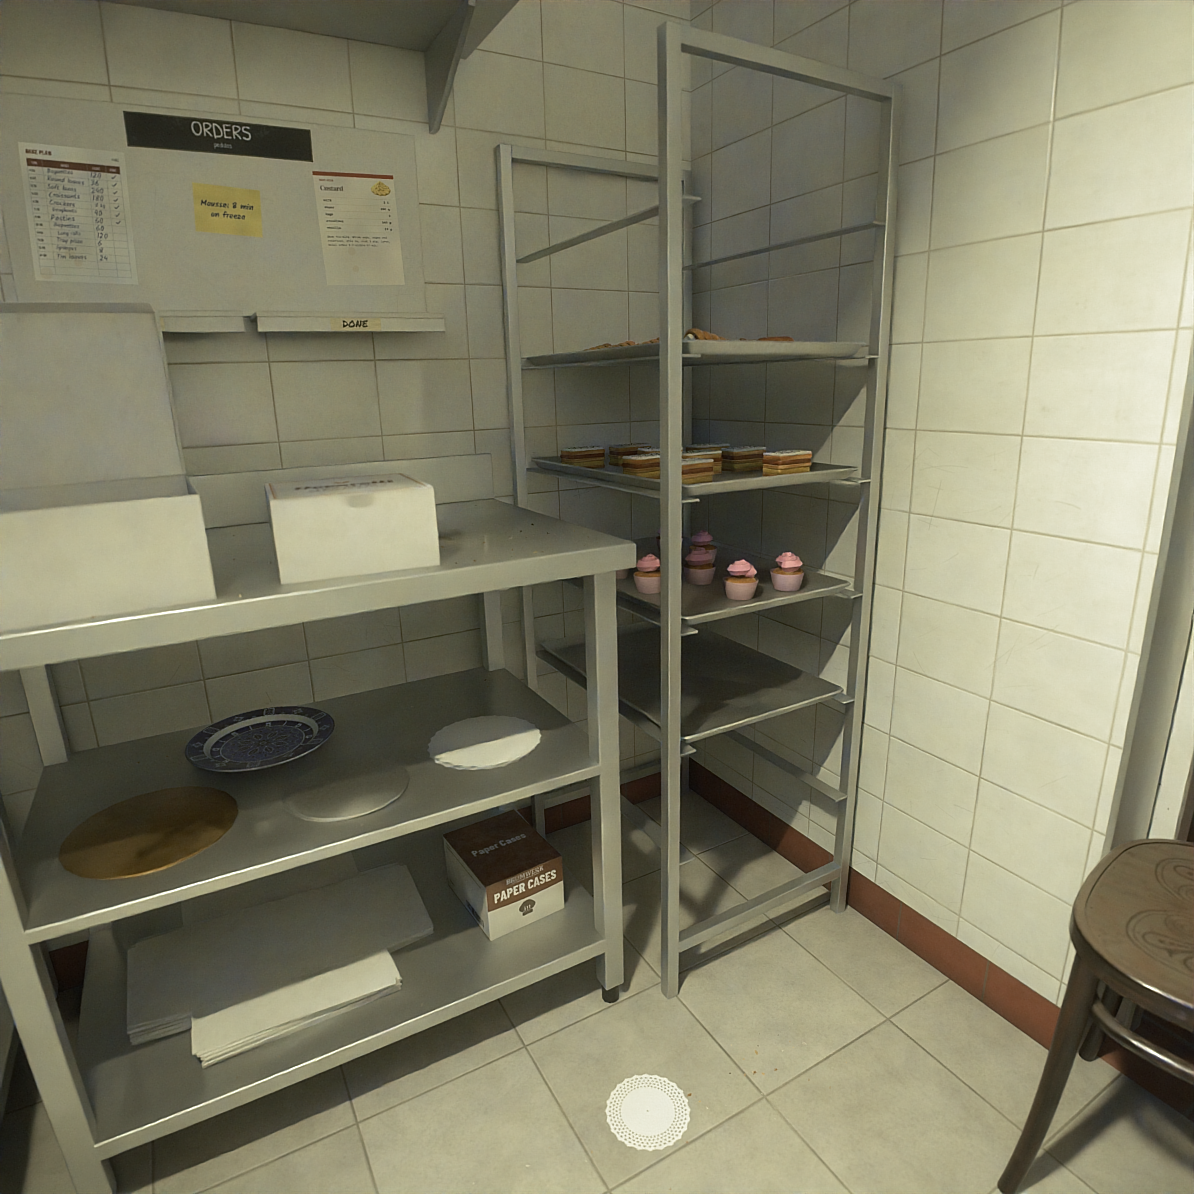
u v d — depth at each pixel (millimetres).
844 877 1601
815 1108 1175
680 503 1158
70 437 1021
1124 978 841
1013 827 1261
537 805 1871
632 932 1586
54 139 1132
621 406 1777
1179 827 1146
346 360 1448
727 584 1388
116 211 1195
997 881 1303
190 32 1201
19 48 1095
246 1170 1089
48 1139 1128
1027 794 1229
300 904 1409
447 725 1410
